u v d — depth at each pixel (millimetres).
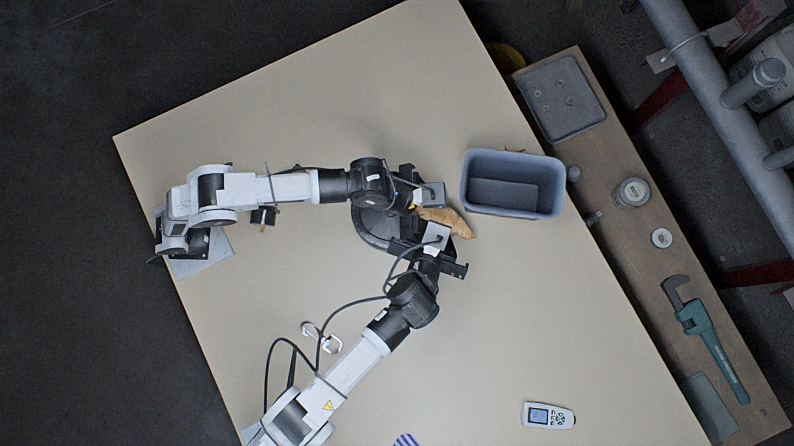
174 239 1107
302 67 1367
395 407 1225
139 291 2111
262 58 2263
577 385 1225
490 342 1244
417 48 1369
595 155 1586
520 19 2268
